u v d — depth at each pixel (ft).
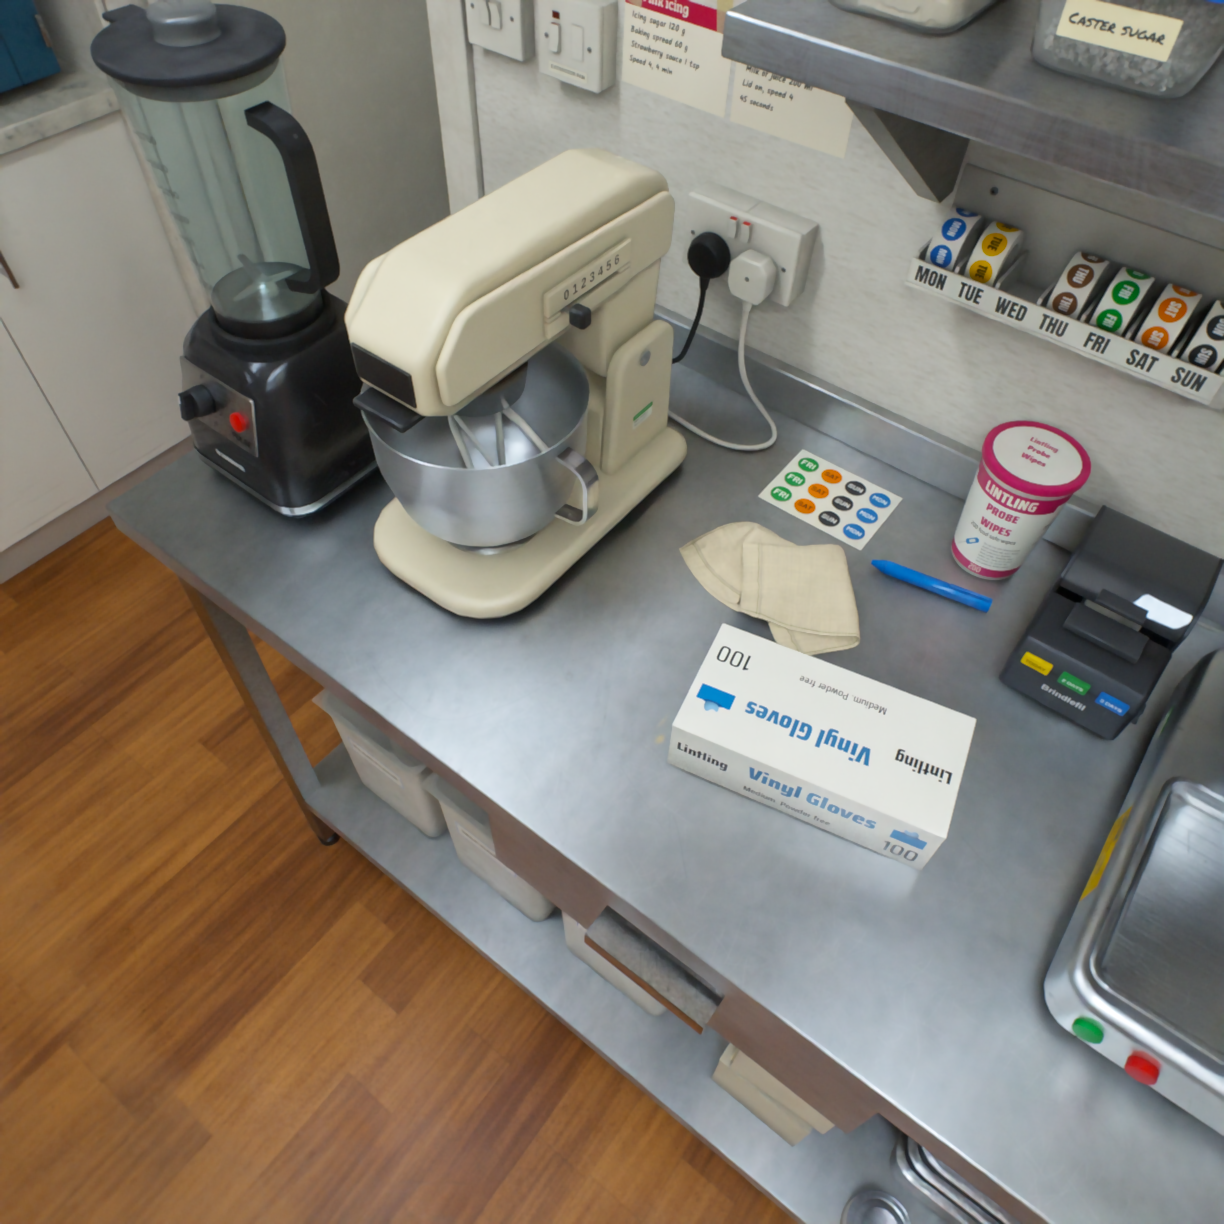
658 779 2.756
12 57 5.200
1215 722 2.634
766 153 3.216
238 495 3.444
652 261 2.930
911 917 2.516
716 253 3.357
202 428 3.274
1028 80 1.865
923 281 2.875
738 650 2.775
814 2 2.100
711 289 3.738
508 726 2.855
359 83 6.499
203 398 3.092
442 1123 4.767
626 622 3.121
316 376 3.067
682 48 3.162
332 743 6.136
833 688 2.698
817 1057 2.349
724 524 3.420
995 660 3.065
